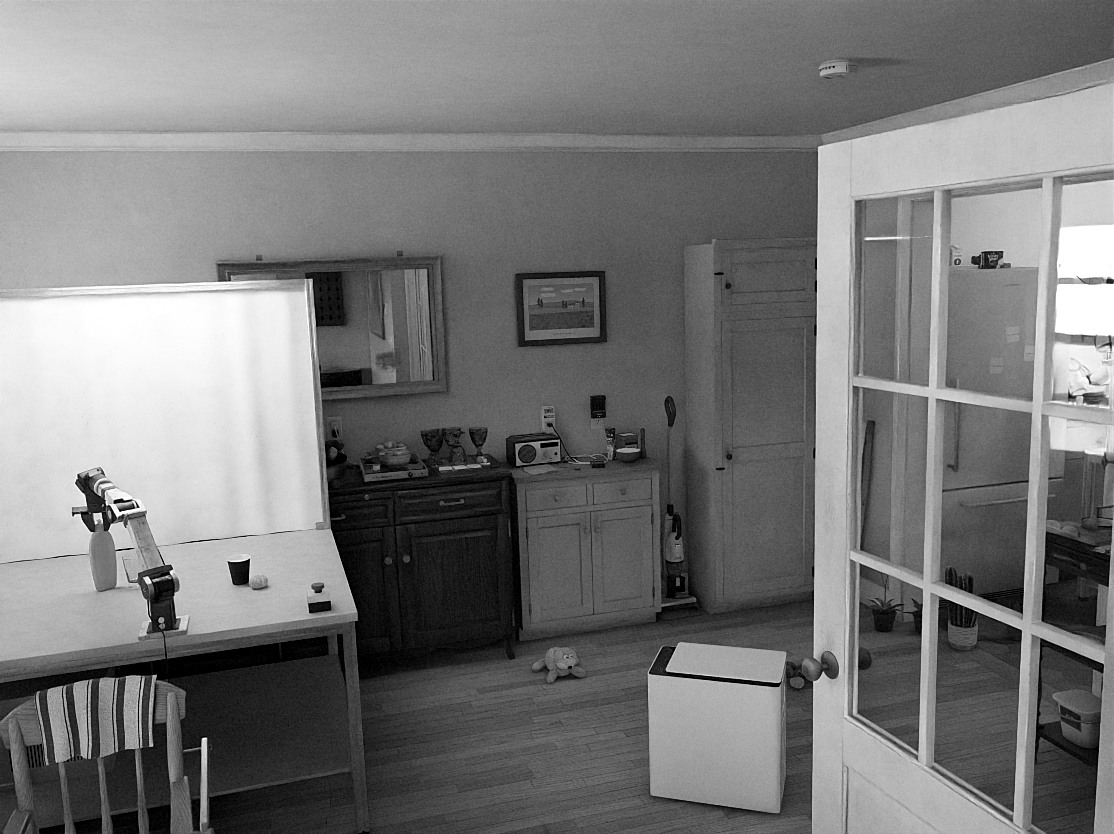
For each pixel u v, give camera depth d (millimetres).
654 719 3173
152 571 2806
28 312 3501
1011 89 3680
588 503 4544
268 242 4315
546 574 4543
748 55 2978
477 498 4231
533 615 4546
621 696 3997
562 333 4754
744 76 3312
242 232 4278
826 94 3731
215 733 3308
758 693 3045
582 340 4770
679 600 4951
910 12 2522
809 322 4730
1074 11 2572
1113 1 2483
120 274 4162
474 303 4622
